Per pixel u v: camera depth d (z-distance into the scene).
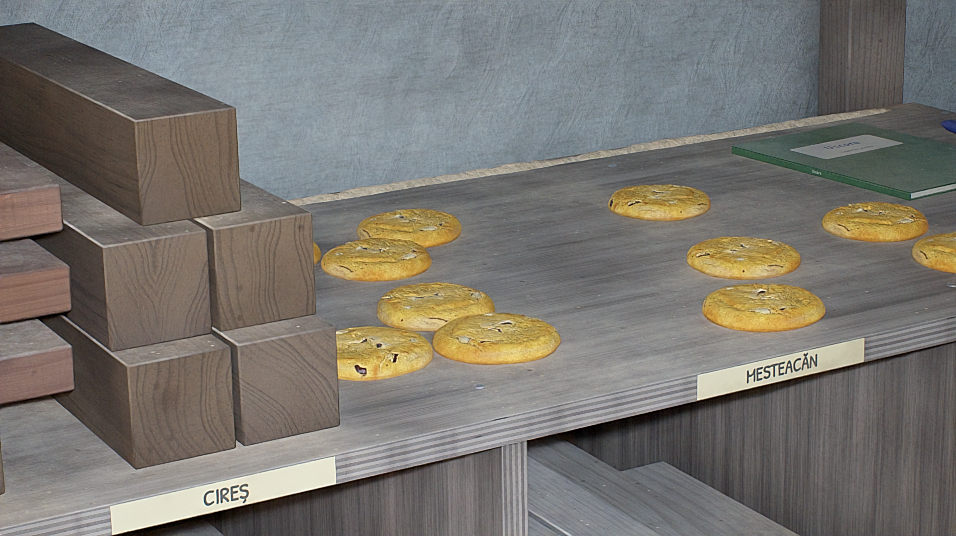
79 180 1.225
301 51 1.705
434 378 1.255
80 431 1.180
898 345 1.333
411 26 1.751
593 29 1.844
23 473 1.120
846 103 1.956
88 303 1.144
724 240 1.494
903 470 1.480
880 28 1.952
